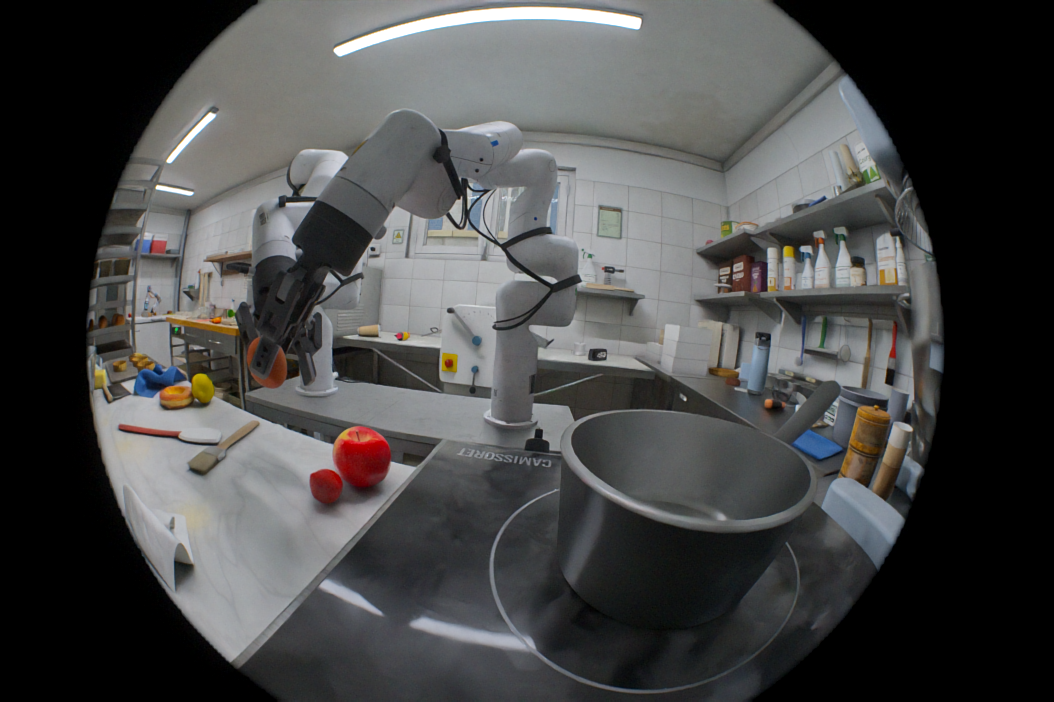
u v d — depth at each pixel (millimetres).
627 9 690
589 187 2030
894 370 430
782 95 801
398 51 1073
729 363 1756
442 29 938
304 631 64
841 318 810
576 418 2193
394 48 1040
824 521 124
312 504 279
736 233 1382
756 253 1564
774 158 1182
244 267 301
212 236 2563
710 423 190
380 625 85
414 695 51
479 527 172
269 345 227
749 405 874
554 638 90
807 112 704
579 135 1995
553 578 131
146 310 1974
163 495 146
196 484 210
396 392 846
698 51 819
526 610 108
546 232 657
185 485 193
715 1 393
